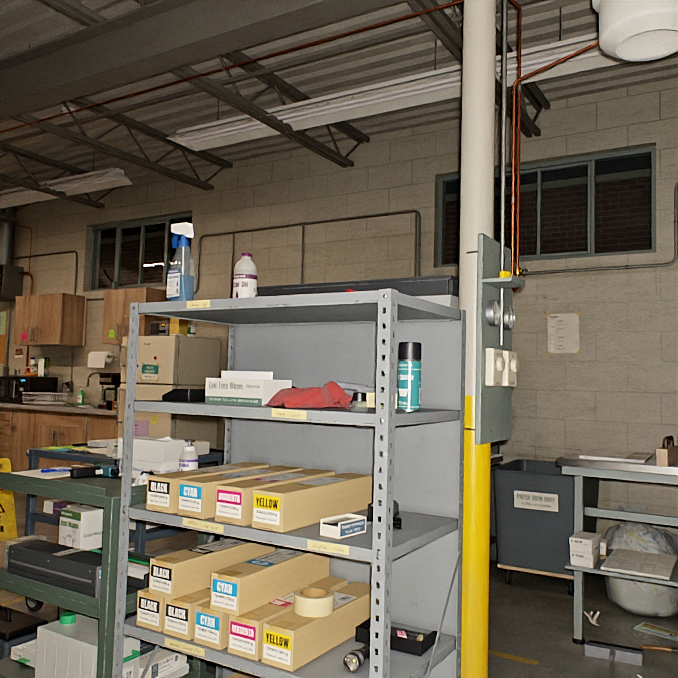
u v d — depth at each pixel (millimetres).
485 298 2165
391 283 2501
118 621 2018
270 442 2385
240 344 2486
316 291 2672
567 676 2905
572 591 4019
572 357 4733
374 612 1583
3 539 4765
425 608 2042
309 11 2729
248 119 4581
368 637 1904
